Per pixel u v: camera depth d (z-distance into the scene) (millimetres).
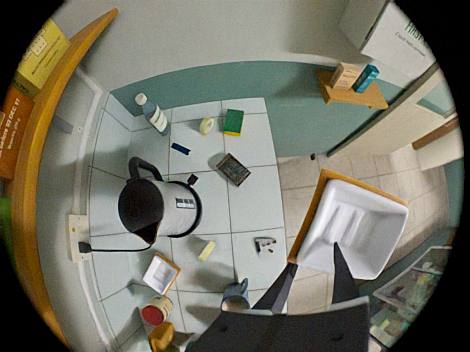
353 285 69
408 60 158
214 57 390
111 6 155
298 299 1062
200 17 258
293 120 768
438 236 703
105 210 405
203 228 484
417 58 132
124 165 534
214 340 62
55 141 232
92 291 260
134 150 563
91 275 282
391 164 1267
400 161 1262
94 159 375
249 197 498
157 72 410
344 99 391
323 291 1054
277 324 59
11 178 67
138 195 290
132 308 384
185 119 577
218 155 535
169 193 334
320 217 120
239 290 376
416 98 350
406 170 1227
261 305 104
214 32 307
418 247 879
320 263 123
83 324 165
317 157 1347
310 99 593
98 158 394
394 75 334
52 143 222
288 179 1320
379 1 79
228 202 498
